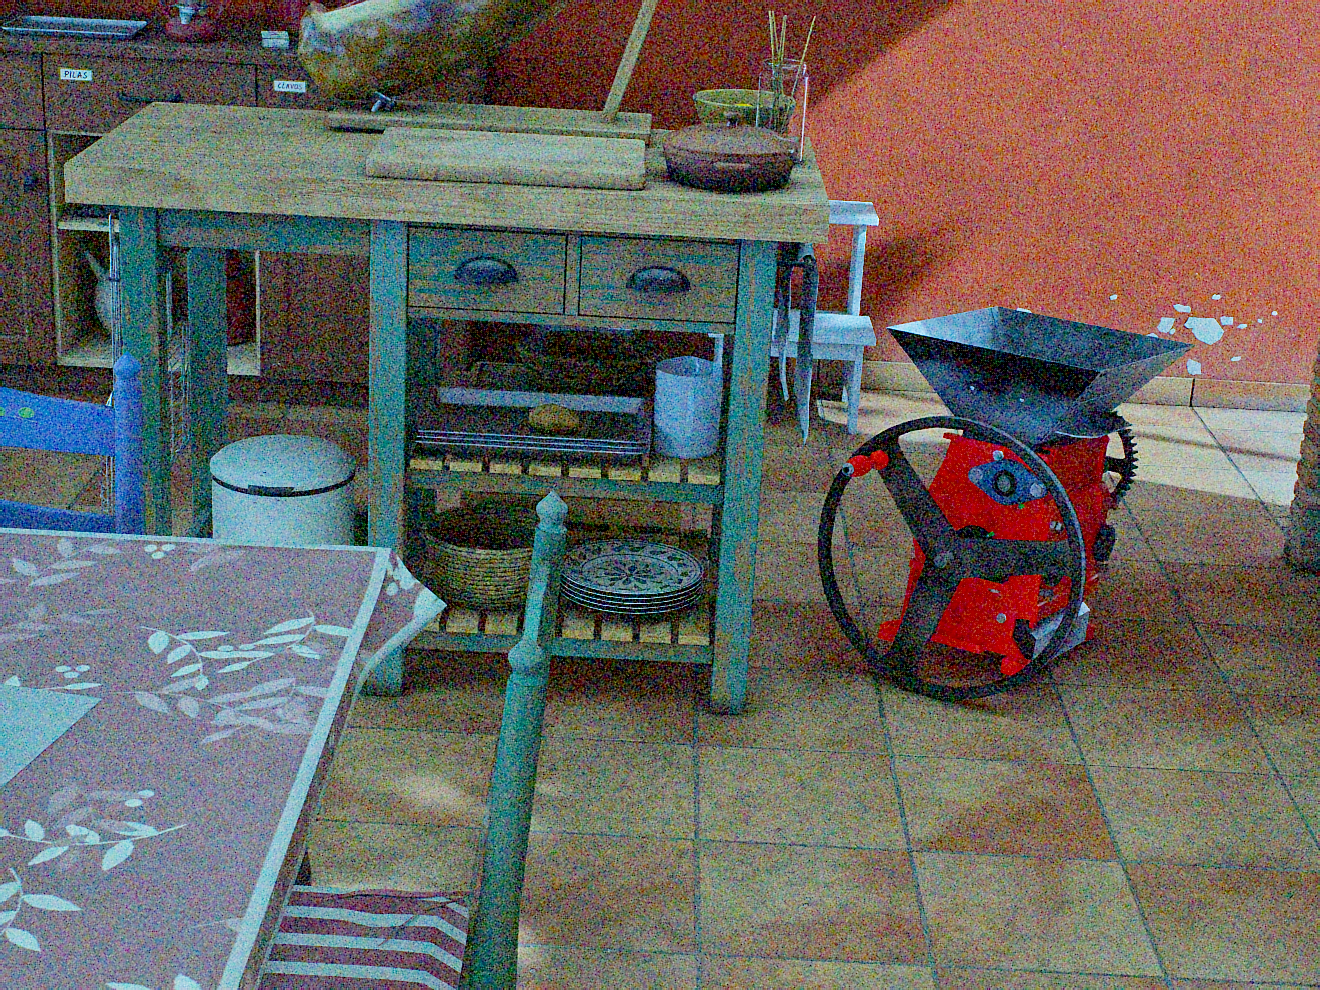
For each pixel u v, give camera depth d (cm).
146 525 358.7
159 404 351.6
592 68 533.0
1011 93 534.0
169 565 220.2
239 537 365.6
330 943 203.2
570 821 330.4
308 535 365.7
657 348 390.3
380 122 372.3
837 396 551.7
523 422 370.3
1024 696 383.0
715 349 537.7
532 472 355.5
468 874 313.6
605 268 343.4
